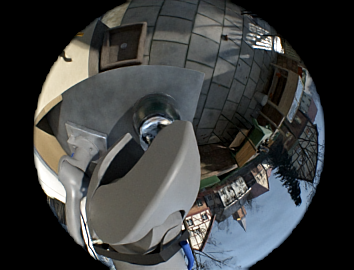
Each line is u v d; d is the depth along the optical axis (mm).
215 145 1912
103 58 285
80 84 63
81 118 109
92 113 119
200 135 1605
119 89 117
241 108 1383
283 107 712
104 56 280
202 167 1440
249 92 1132
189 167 50
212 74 843
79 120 108
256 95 1138
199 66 748
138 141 218
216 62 720
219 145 1933
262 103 1156
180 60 665
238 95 1148
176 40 472
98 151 173
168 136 58
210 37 449
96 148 164
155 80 130
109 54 323
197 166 76
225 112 1358
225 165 1512
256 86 1042
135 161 101
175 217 51
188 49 575
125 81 111
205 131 1565
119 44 292
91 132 136
